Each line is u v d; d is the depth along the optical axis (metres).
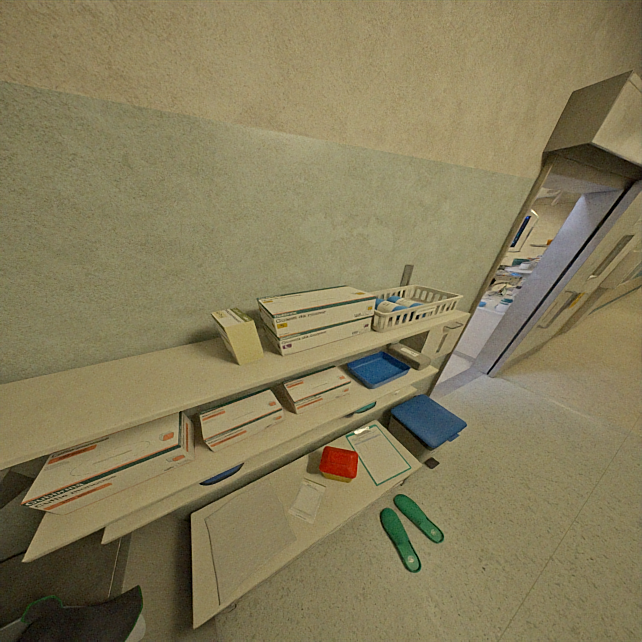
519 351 2.175
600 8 0.531
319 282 0.600
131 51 0.265
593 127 0.632
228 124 0.341
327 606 0.924
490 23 0.435
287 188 0.431
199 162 0.350
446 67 0.443
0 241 0.300
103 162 0.304
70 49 0.247
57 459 0.418
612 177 1.080
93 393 0.348
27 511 0.573
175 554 0.800
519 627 0.867
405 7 0.361
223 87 0.317
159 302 0.438
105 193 0.321
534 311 1.826
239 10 0.286
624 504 1.240
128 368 0.411
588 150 0.836
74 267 0.350
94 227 0.335
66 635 0.423
